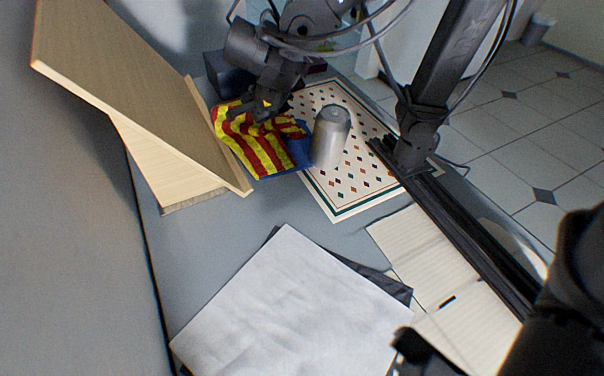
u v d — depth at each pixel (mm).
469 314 397
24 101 240
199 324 374
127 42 508
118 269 302
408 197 533
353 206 513
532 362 152
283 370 343
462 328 385
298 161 578
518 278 418
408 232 480
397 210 512
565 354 145
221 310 386
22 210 180
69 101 359
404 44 2014
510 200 1591
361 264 441
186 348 355
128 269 333
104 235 300
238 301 395
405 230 482
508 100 2269
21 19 305
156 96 443
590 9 2588
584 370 137
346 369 346
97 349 203
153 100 419
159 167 427
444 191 517
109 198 367
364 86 2304
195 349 355
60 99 329
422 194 509
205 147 484
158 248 443
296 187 536
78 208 263
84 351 187
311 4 333
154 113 387
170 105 475
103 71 336
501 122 2072
